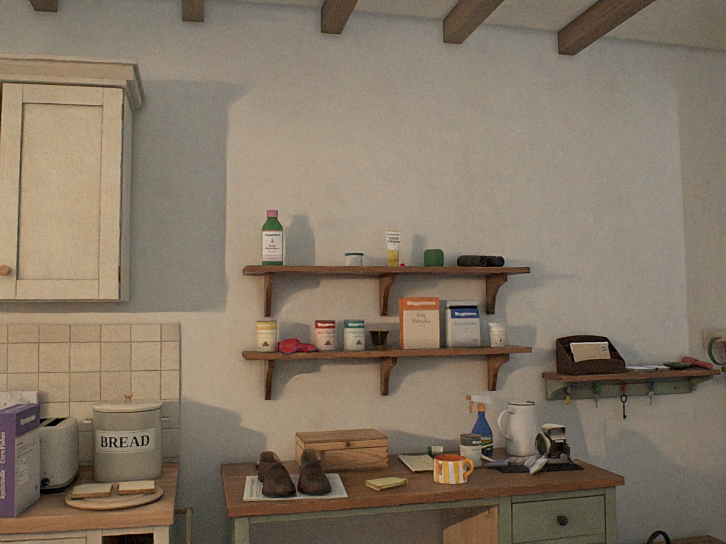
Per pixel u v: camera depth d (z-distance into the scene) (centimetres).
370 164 266.2
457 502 205.1
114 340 239.3
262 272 238.9
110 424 210.9
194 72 253.2
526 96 283.9
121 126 215.7
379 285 263.1
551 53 288.1
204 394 245.8
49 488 196.5
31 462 185.6
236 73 256.8
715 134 304.7
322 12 261.9
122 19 248.6
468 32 266.5
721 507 291.7
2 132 207.4
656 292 291.5
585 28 267.7
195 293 247.7
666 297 292.5
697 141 302.1
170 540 196.6
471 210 274.5
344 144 264.4
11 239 205.9
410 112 271.6
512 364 273.8
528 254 278.8
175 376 243.1
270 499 194.6
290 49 262.3
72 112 213.3
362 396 259.0
